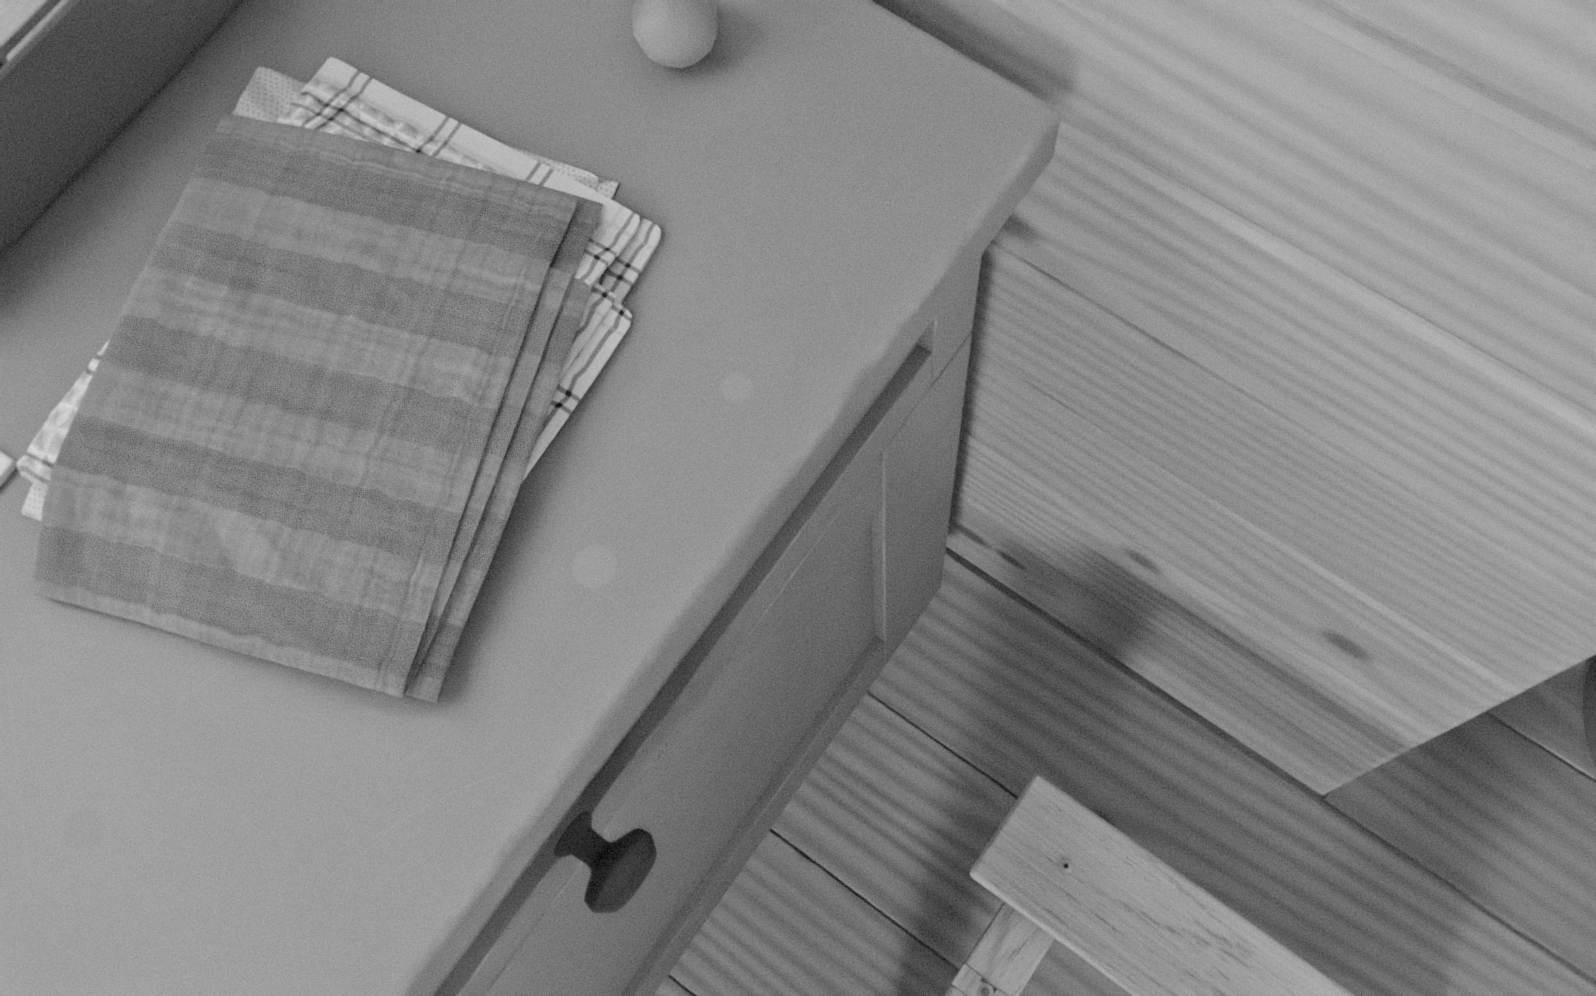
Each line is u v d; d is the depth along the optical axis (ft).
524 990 2.137
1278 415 2.166
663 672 1.586
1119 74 1.733
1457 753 3.509
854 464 2.038
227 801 1.510
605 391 1.622
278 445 1.560
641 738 1.927
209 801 1.512
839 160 1.691
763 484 1.578
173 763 1.526
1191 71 1.650
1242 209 1.799
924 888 3.486
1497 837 3.448
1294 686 3.011
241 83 1.769
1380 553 2.309
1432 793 3.485
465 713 1.523
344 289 1.612
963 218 1.659
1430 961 3.376
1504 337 1.696
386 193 1.651
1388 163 1.577
